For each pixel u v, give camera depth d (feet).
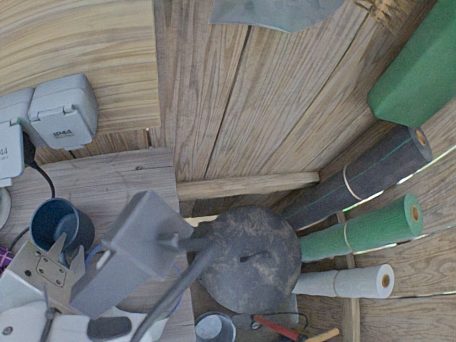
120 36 0.621
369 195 1.541
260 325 3.536
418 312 1.012
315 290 2.360
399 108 0.684
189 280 0.331
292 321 3.615
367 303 1.839
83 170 1.396
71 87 0.717
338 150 1.982
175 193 1.342
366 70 0.886
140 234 0.410
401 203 1.095
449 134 0.666
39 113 0.685
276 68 1.008
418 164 0.900
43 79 0.727
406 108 0.666
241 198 3.312
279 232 2.465
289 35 0.782
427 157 0.818
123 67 0.761
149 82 0.858
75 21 0.523
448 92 0.401
